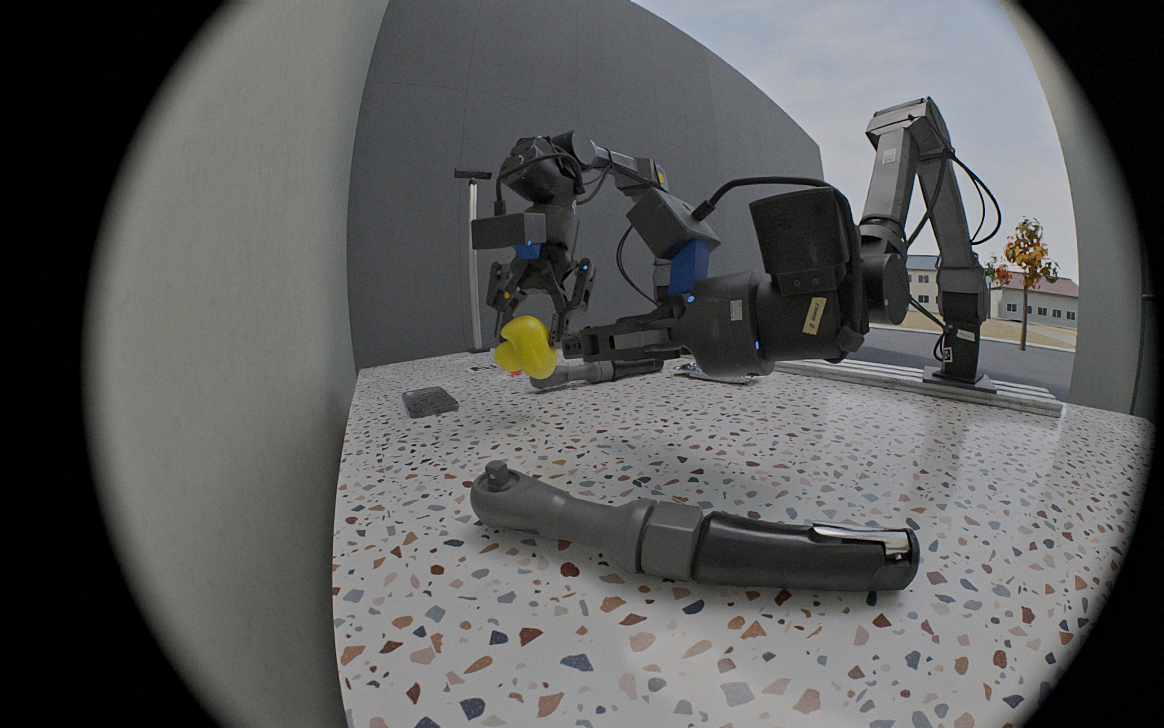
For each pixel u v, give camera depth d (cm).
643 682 9.6
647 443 33.3
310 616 18.8
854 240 16.5
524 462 29.8
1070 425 18.5
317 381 55.9
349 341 144.4
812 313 18.7
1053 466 14.1
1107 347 44.9
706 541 13.9
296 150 33.3
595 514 16.8
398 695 7.5
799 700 7.6
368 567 14.5
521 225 30.6
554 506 17.4
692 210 26.9
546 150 36.7
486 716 7.6
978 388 31.9
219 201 13.4
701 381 56.4
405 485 24.5
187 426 9.8
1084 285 63.1
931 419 30.7
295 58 19.9
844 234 18.5
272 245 29.1
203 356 12.8
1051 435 18.6
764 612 12.5
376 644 9.7
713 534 14.1
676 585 15.1
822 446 28.9
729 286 21.8
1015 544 9.8
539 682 9.5
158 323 7.4
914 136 21.9
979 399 32.3
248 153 16.7
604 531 16.1
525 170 34.0
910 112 21.6
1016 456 18.1
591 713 8.2
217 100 8.2
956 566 10.9
